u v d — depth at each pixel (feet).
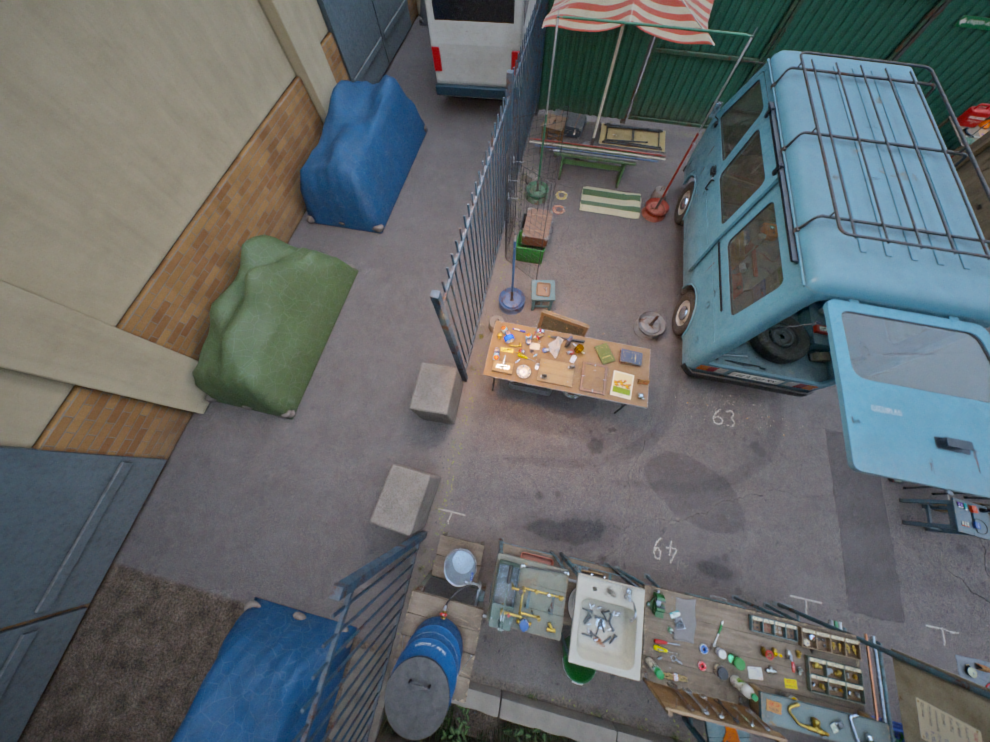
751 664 7.212
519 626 7.571
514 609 7.694
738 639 7.383
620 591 7.586
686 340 11.485
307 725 4.807
